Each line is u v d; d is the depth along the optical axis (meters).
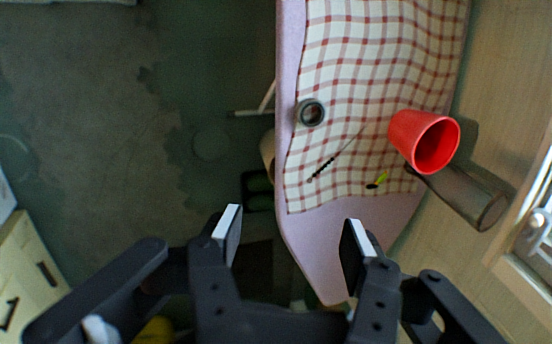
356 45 0.408
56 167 1.170
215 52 1.143
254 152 1.445
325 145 0.486
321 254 0.638
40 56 0.918
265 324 0.070
